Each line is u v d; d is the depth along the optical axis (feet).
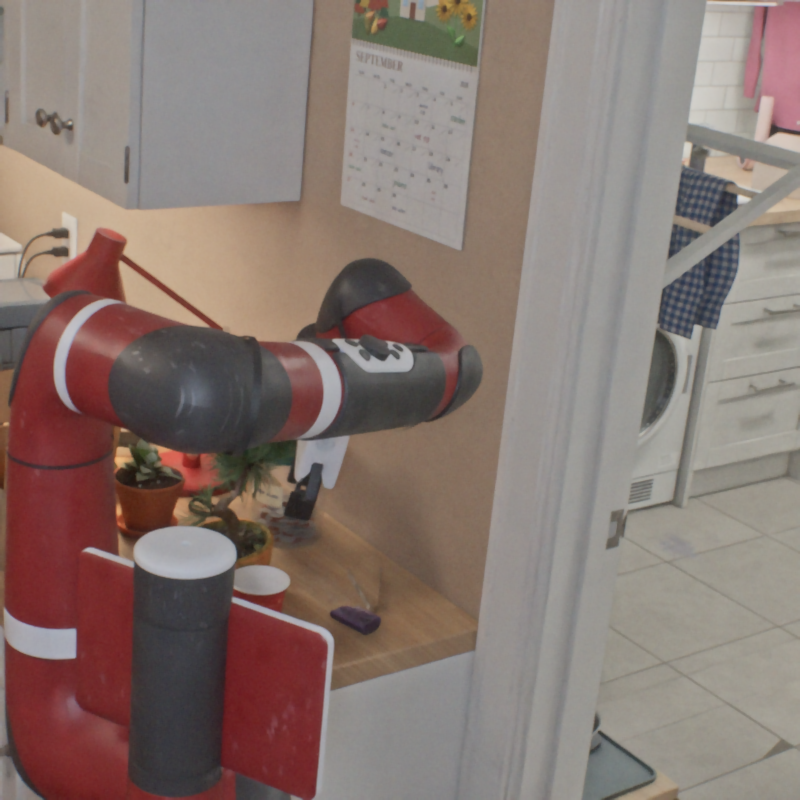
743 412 14.856
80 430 4.384
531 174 6.306
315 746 4.075
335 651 6.635
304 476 5.721
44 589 4.464
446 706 7.008
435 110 6.753
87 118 7.510
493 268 6.595
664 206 6.185
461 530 7.052
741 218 7.717
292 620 4.019
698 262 8.231
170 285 9.139
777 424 15.244
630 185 6.031
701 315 8.340
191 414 3.934
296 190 7.755
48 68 7.814
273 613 4.046
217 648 4.041
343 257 7.551
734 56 15.907
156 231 9.193
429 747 7.037
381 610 7.029
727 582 13.324
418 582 7.332
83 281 7.645
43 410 4.262
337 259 7.598
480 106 6.517
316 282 7.788
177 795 4.142
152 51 7.031
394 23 6.913
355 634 6.793
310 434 4.380
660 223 6.206
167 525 7.558
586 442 6.399
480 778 7.104
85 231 10.042
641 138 5.978
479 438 6.843
